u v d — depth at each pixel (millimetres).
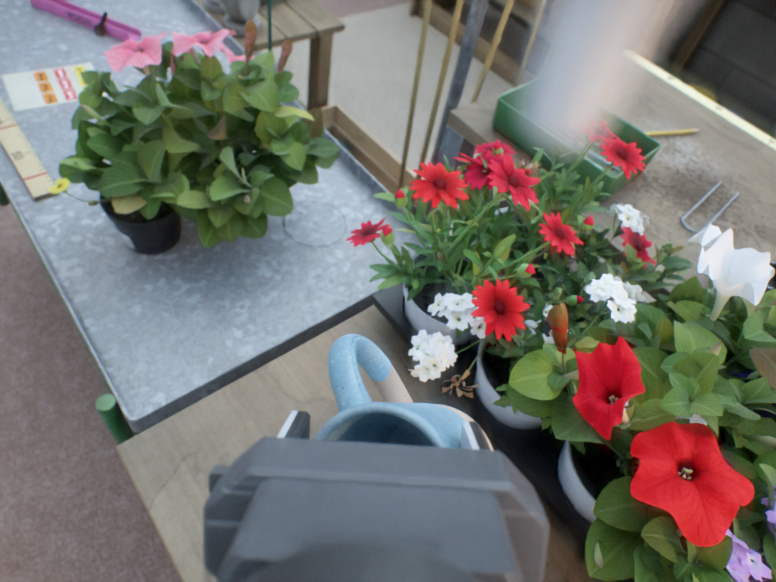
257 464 190
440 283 585
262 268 832
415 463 198
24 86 1008
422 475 190
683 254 699
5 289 1480
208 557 193
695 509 339
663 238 712
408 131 1014
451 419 303
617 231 588
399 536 161
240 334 756
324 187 964
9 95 986
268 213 734
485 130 802
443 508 176
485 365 529
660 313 507
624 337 474
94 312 742
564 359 412
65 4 1185
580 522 482
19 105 974
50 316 1451
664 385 434
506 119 777
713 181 811
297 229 893
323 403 561
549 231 471
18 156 887
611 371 374
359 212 939
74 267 782
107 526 1165
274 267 837
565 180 586
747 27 2149
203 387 674
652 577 374
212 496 191
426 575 123
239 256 840
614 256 599
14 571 1094
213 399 546
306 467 190
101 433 1283
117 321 739
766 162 865
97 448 1261
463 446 263
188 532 468
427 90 2407
